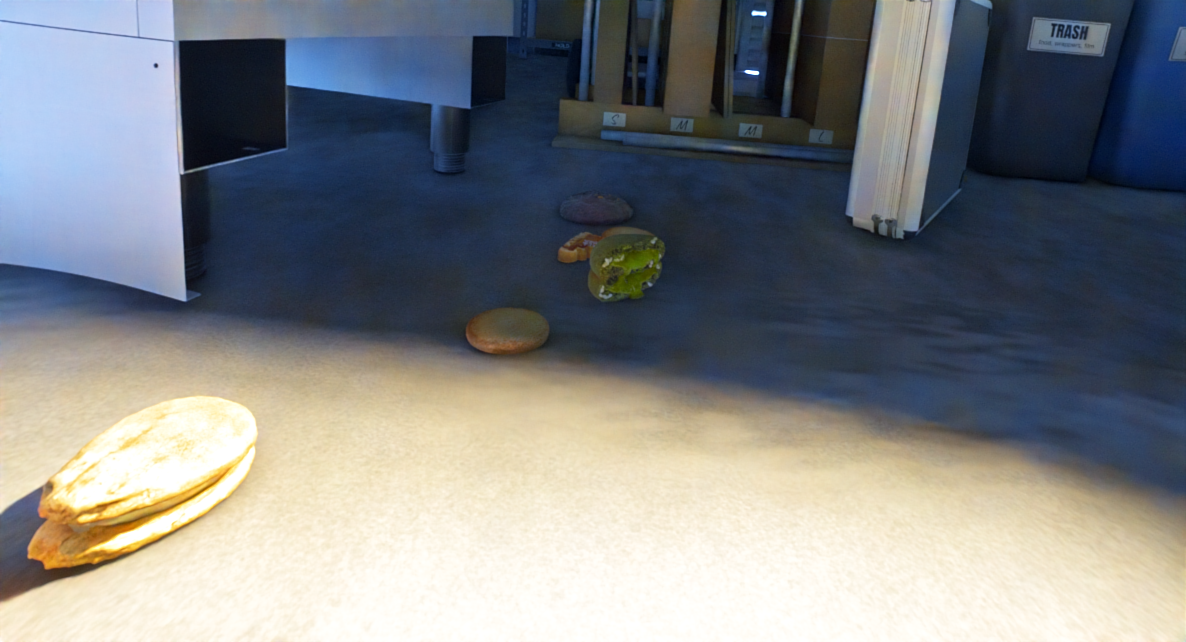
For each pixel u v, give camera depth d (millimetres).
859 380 514
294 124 1332
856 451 428
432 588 303
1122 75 1341
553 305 605
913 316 643
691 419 450
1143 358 594
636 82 1428
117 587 308
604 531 346
